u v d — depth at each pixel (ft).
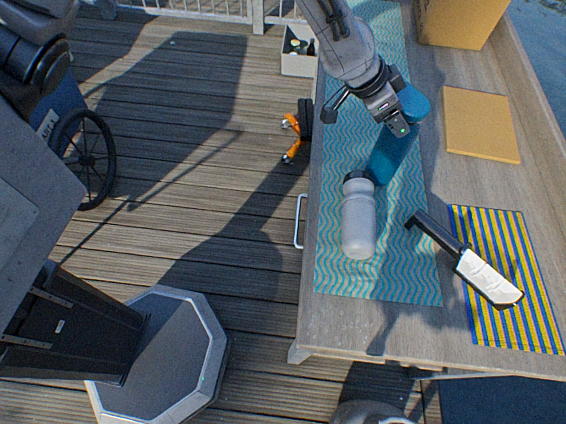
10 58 1.079
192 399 3.511
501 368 1.938
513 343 2.005
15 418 4.004
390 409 3.193
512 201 2.555
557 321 2.091
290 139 6.490
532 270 2.255
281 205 5.697
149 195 5.709
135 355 3.667
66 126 4.413
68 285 2.384
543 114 2.733
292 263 5.157
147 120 6.628
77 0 1.209
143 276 4.967
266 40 8.143
